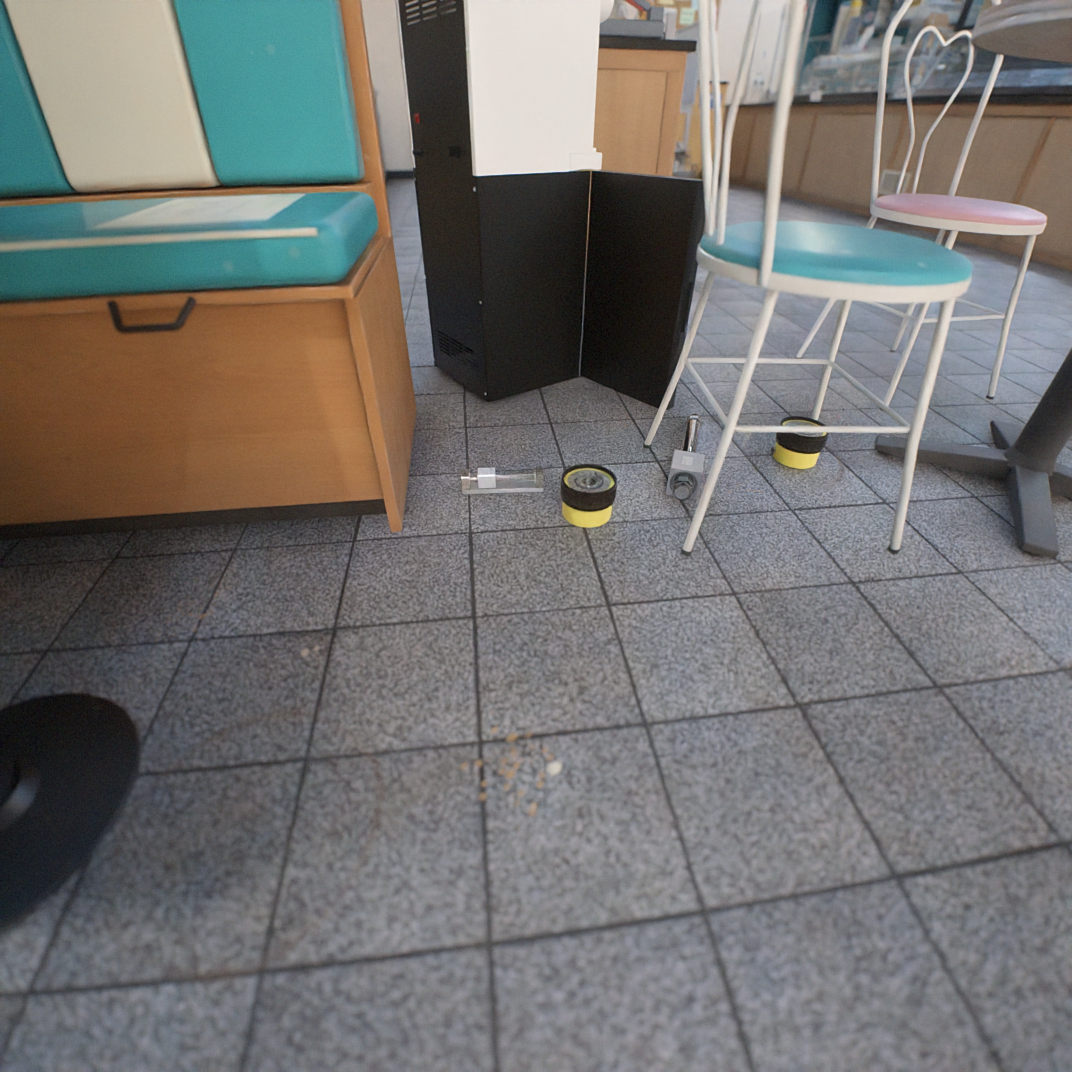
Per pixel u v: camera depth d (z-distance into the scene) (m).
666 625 0.781
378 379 0.817
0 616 0.780
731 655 0.738
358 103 0.922
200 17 0.776
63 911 0.486
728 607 0.810
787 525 0.973
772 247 0.657
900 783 0.592
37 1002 0.430
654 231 1.130
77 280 0.620
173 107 0.831
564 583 0.849
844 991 0.445
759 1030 0.426
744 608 0.809
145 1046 0.411
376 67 5.876
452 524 0.968
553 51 1.001
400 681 0.700
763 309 0.711
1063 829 0.548
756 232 0.784
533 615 0.795
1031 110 2.966
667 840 0.547
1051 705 0.670
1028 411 1.379
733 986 0.450
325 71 0.834
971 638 0.761
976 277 2.647
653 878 0.518
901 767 0.607
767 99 5.942
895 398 1.427
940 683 0.700
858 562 0.893
